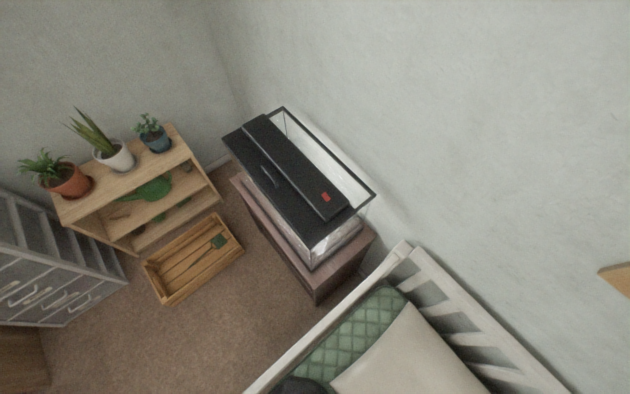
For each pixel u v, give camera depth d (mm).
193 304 1605
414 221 851
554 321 613
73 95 1193
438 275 811
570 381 687
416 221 841
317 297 1270
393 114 653
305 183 826
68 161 1368
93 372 1435
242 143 948
